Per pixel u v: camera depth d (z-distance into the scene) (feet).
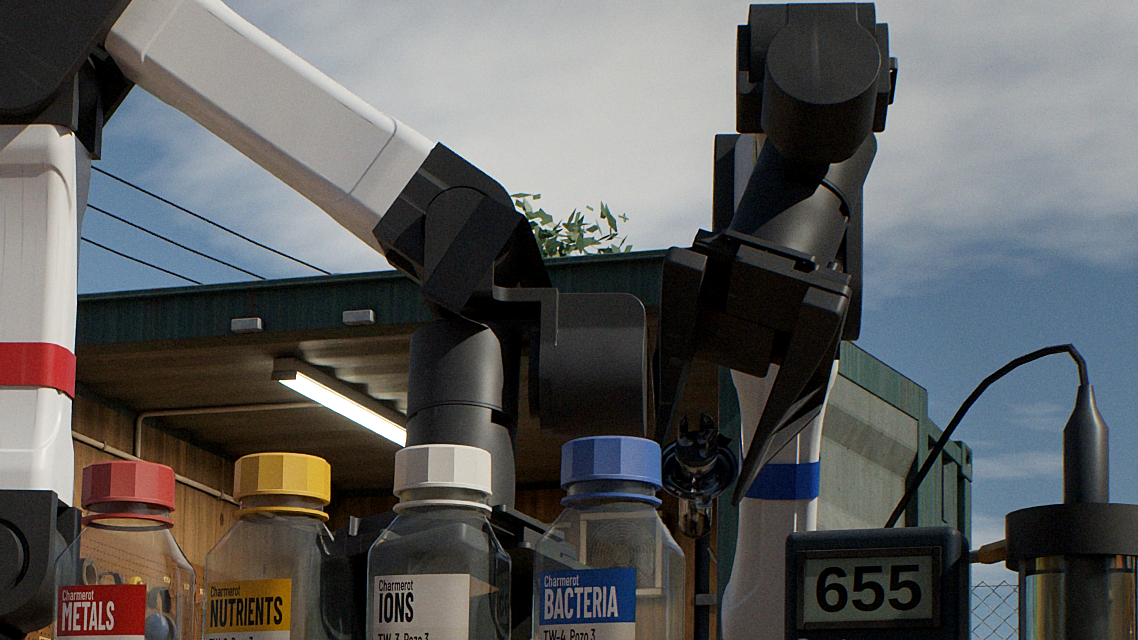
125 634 4.644
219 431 32.588
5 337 5.059
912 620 5.471
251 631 4.552
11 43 5.050
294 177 5.030
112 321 26.554
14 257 5.075
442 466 4.495
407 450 4.523
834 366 5.997
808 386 5.068
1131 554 5.278
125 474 4.713
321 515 4.632
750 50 5.205
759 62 5.197
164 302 26.365
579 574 4.351
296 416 31.419
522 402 30.373
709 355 5.180
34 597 4.972
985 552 5.584
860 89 4.861
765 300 4.963
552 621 4.362
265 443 33.258
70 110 5.057
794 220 5.011
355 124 4.989
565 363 4.863
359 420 30.428
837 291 4.858
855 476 25.882
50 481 5.007
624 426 4.886
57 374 5.051
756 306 4.990
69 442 5.127
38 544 4.970
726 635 6.263
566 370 4.861
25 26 5.049
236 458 33.874
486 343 4.910
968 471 32.739
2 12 5.060
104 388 30.389
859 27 4.918
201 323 26.190
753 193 5.075
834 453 25.421
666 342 5.004
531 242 4.917
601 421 4.882
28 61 5.040
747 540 6.169
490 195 4.906
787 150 4.997
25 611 5.005
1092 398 5.437
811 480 6.094
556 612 4.361
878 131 5.250
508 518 4.760
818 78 4.880
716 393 29.612
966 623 5.527
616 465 4.383
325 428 32.128
